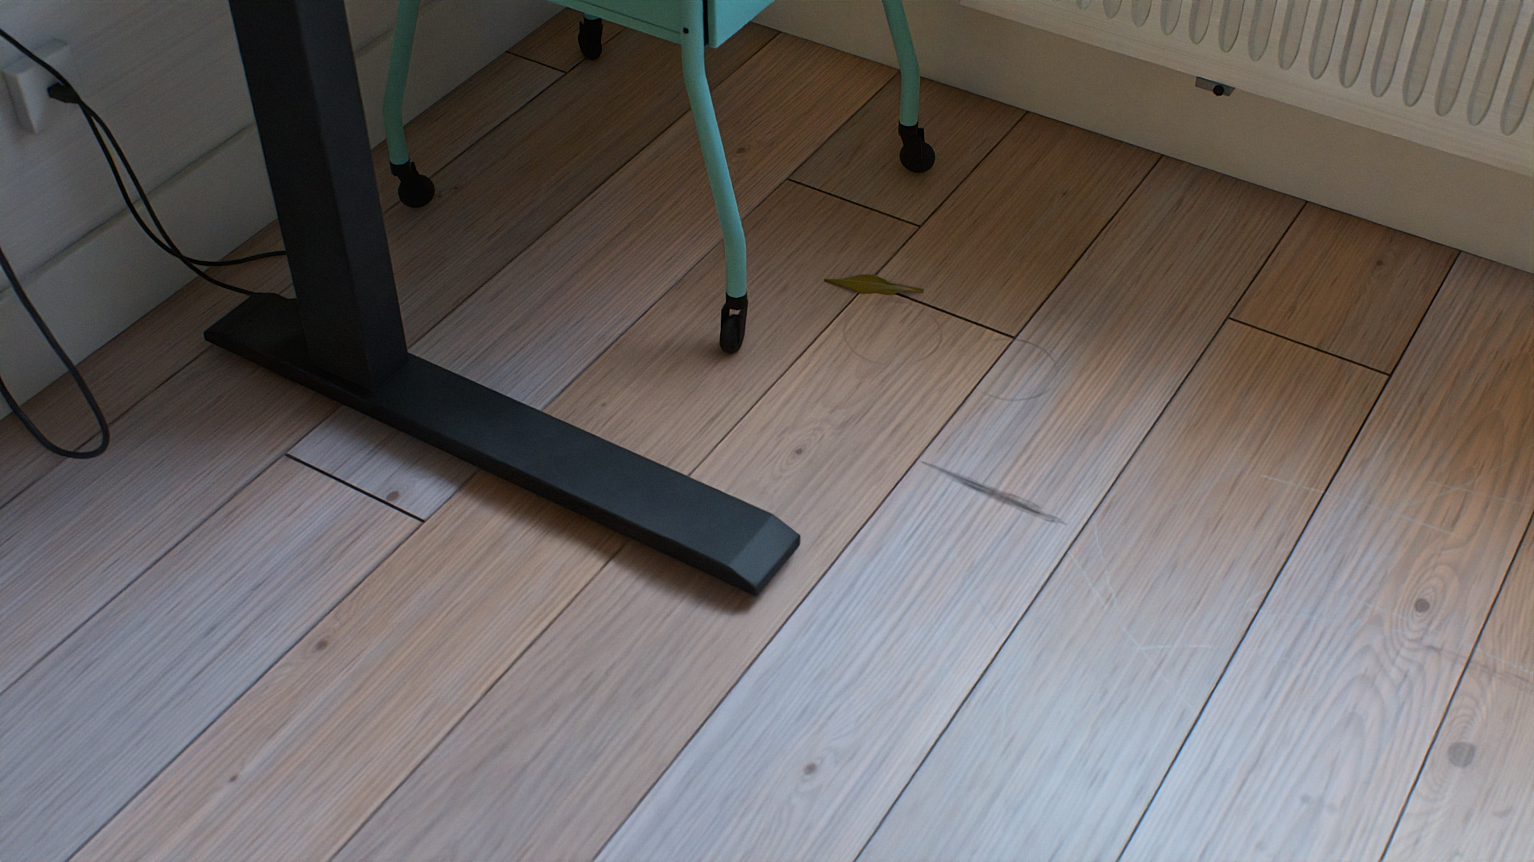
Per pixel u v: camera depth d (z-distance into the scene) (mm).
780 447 1798
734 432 1813
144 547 1699
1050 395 1853
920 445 1800
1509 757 1522
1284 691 1574
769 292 1976
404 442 1803
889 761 1520
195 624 1630
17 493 1751
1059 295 1972
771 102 2250
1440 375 1876
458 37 2239
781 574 1674
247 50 1580
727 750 1528
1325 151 2045
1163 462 1782
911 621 1632
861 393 1856
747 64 2314
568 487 1706
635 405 1843
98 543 1703
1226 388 1861
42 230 1801
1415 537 1708
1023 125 2212
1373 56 1850
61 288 1831
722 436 1809
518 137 2194
